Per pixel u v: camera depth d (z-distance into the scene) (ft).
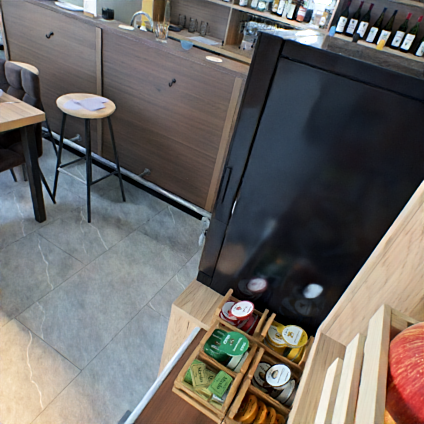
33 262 6.001
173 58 6.397
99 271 6.149
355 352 0.829
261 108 1.863
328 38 2.151
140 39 6.555
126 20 12.346
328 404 0.841
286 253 2.241
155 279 6.274
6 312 5.125
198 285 2.874
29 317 5.138
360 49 1.989
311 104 1.716
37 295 5.476
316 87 1.666
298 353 2.336
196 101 6.581
